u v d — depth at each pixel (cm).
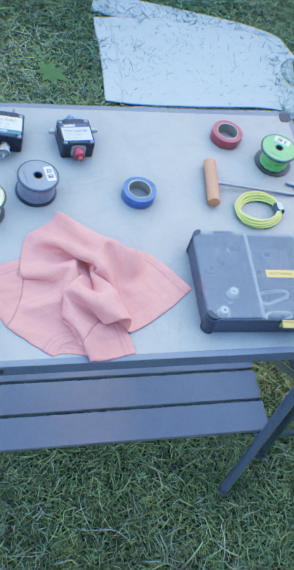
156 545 185.5
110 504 188.2
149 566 182.9
